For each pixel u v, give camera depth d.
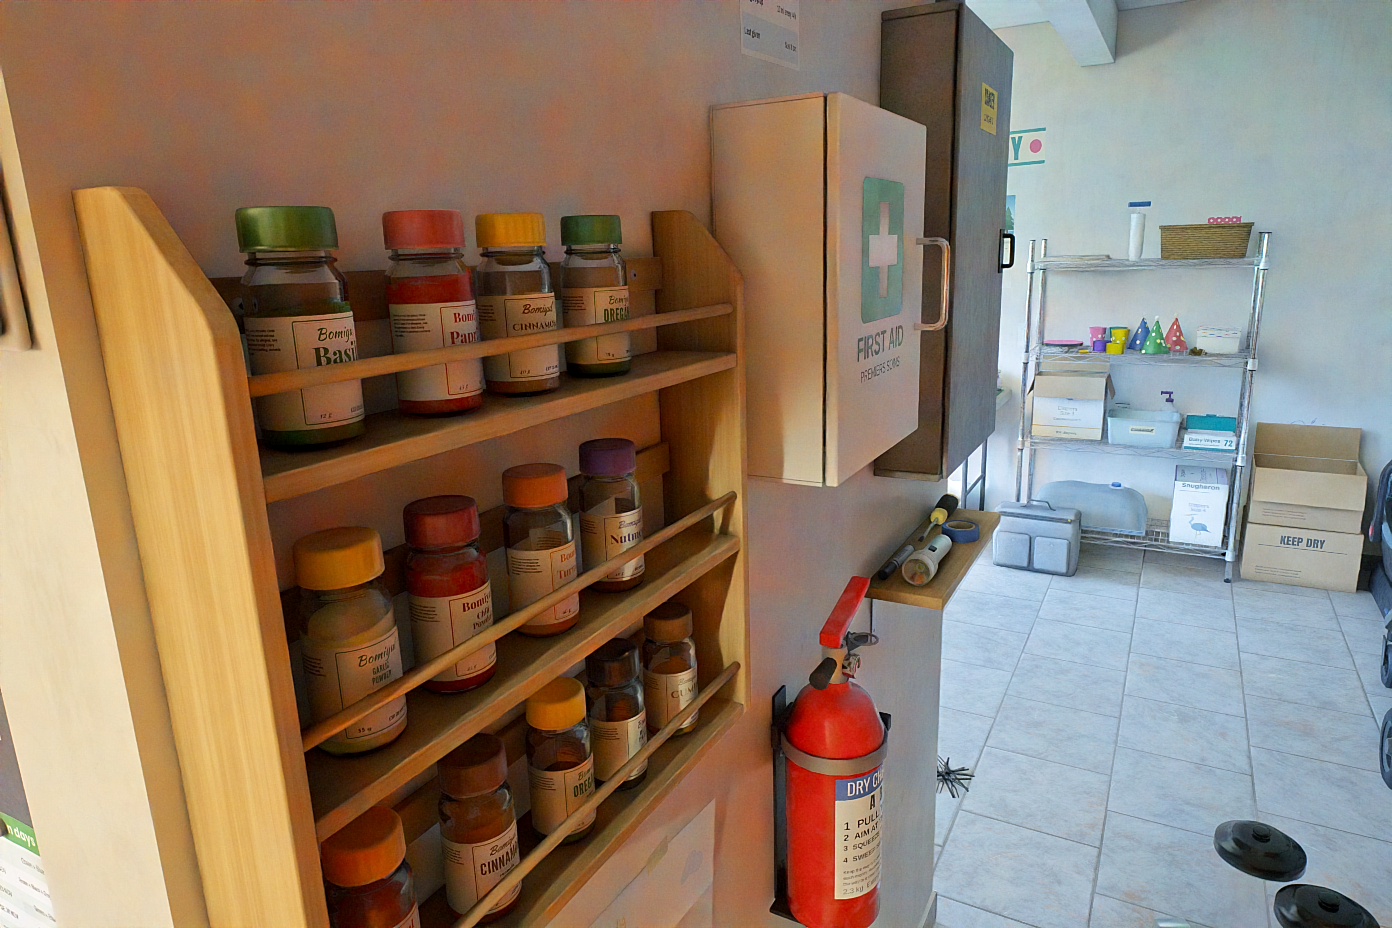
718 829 0.899
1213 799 2.312
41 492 0.364
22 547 0.384
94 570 0.356
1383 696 2.792
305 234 0.358
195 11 0.366
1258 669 2.987
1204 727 2.649
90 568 0.357
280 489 0.337
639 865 0.760
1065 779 2.419
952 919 1.934
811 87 0.944
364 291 0.442
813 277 0.736
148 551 0.359
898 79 1.127
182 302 0.310
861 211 0.761
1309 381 3.767
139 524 0.358
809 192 0.722
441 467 0.512
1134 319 4.045
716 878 0.905
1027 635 3.302
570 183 0.595
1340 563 3.574
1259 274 3.743
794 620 1.037
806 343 0.752
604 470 0.578
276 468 0.345
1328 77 3.516
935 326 0.929
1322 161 3.583
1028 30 4.000
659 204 0.696
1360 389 3.686
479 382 0.452
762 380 0.780
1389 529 3.339
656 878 0.788
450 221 0.426
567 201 0.594
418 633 0.461
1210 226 3.545
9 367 0.354
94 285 0.335
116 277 0.327
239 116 0.387
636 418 0.694
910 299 0.920
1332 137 3.551
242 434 0.319
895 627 1.447
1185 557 4.037
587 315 0.549
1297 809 2.261
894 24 1.115
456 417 0.442
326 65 0.423
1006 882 2.040
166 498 0.343
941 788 2.391
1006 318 4.319
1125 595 3.636
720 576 0.727
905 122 0.851
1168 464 4.107
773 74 0.859
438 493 0.512
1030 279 3.851
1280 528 3.651
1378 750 2.504
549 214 0.579
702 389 0.696
